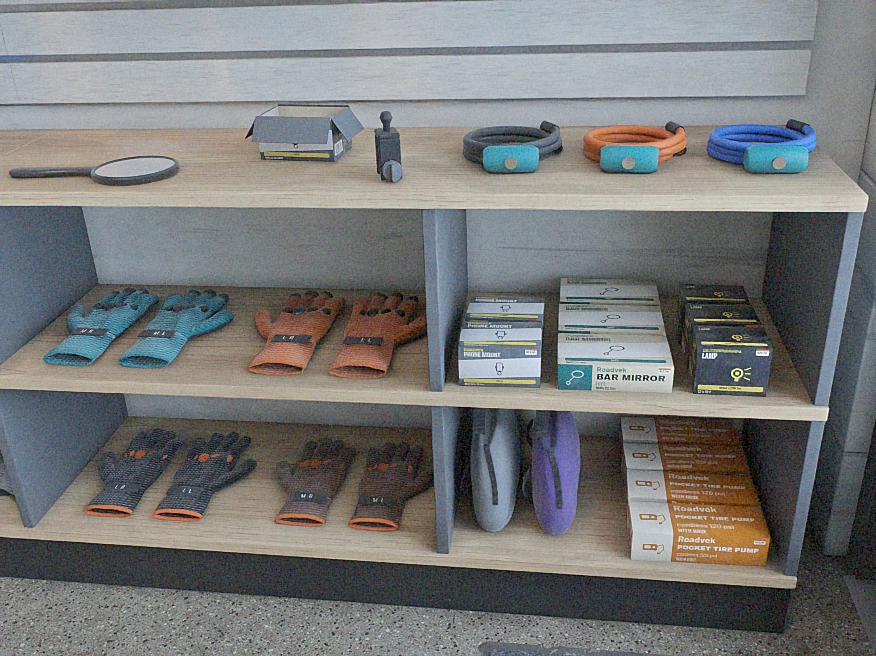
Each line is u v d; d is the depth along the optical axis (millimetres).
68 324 1385
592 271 1438
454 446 1341
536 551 1302
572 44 1268
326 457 1515
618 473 1469
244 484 1482
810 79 1263
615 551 1295
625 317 1277
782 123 1295
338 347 1313
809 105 1279
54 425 1448
